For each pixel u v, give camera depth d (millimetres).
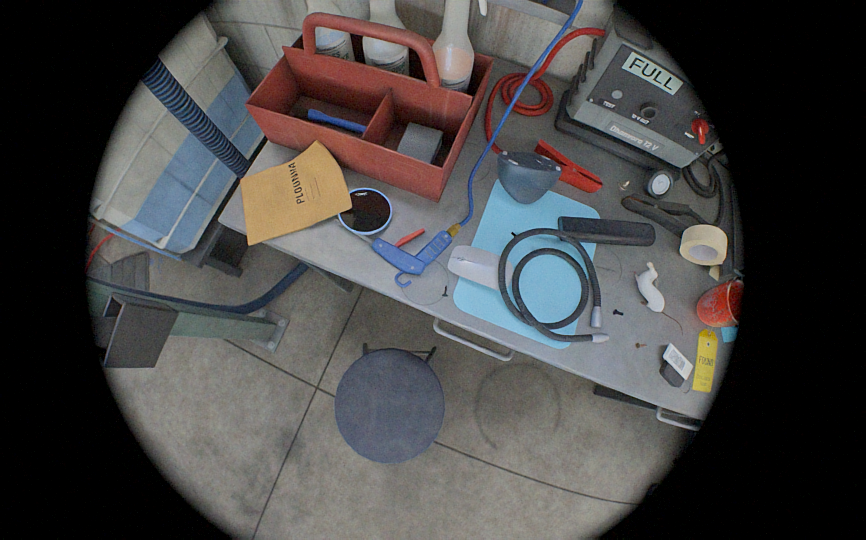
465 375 1299
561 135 580
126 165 685
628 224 501
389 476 1185
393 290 494
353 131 574
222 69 864
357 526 1124
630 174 557
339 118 584
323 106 593
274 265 1436
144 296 675
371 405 828
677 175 529
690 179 544
